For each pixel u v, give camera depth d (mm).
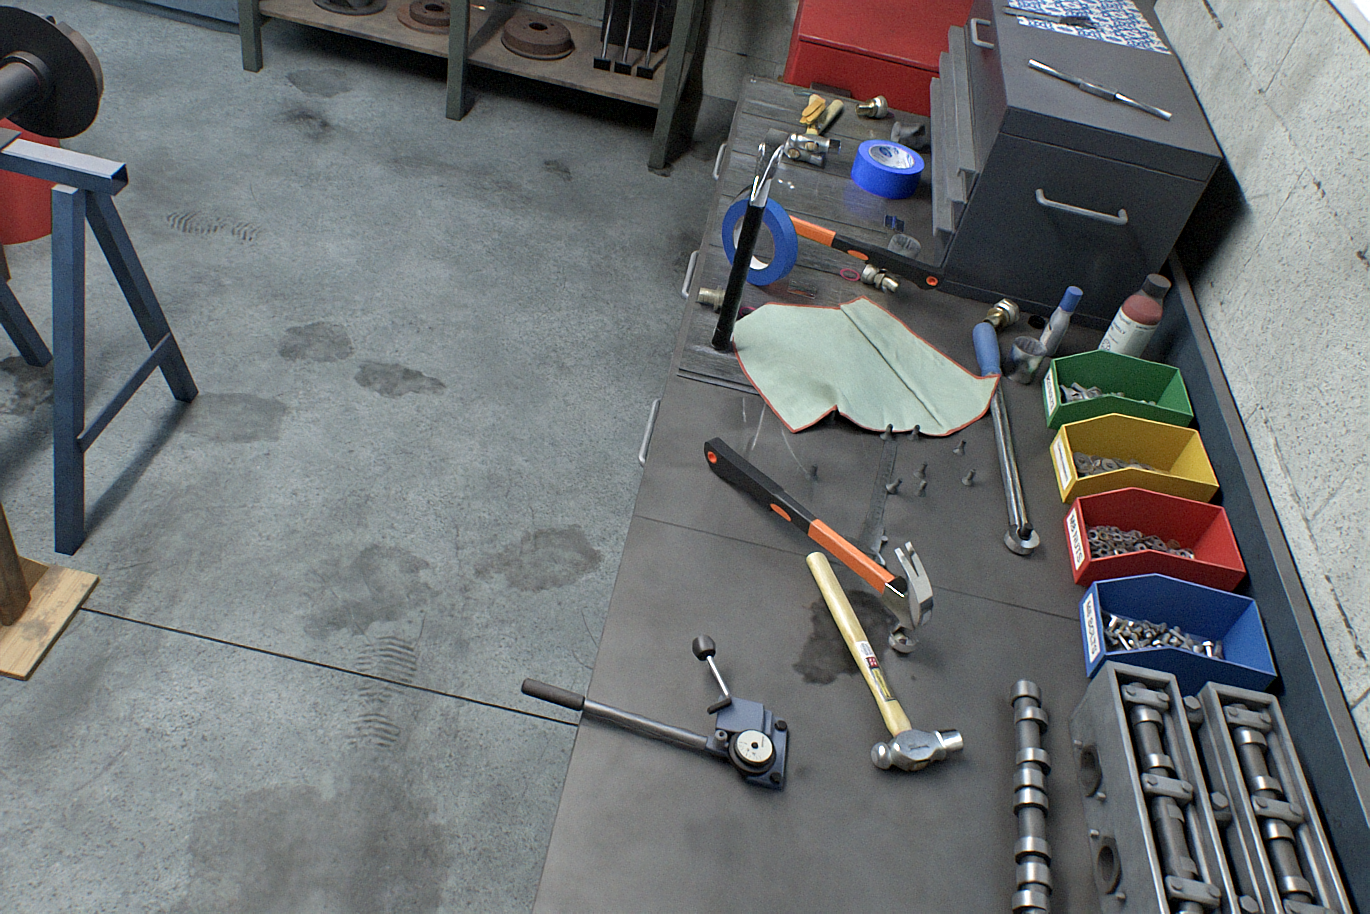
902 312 1642
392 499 2407
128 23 3793
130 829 1786
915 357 1558
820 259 1707
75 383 2017
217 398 2540
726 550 1224
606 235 3339
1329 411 1270
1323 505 1240
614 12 3800
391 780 1927
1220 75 1784
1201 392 1485
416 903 1780
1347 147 1362
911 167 1886
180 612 2103
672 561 1198
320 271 2959
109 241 2039
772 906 932
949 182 1665
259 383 2601
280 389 2599
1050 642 1208
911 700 1117
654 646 1110
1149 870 911
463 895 1802
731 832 975
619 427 2710
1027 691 1109
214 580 2170
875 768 1050
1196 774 986
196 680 2003
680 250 3350
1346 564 1174
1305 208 1427
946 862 991
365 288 2939
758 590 1189
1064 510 1375
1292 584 1196
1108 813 1006
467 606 2231
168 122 3373
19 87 1920
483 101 3830
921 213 1879
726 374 1453
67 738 1880
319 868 1794
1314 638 1140
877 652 1155
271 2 3649
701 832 970
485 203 3351
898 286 1667
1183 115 1587
